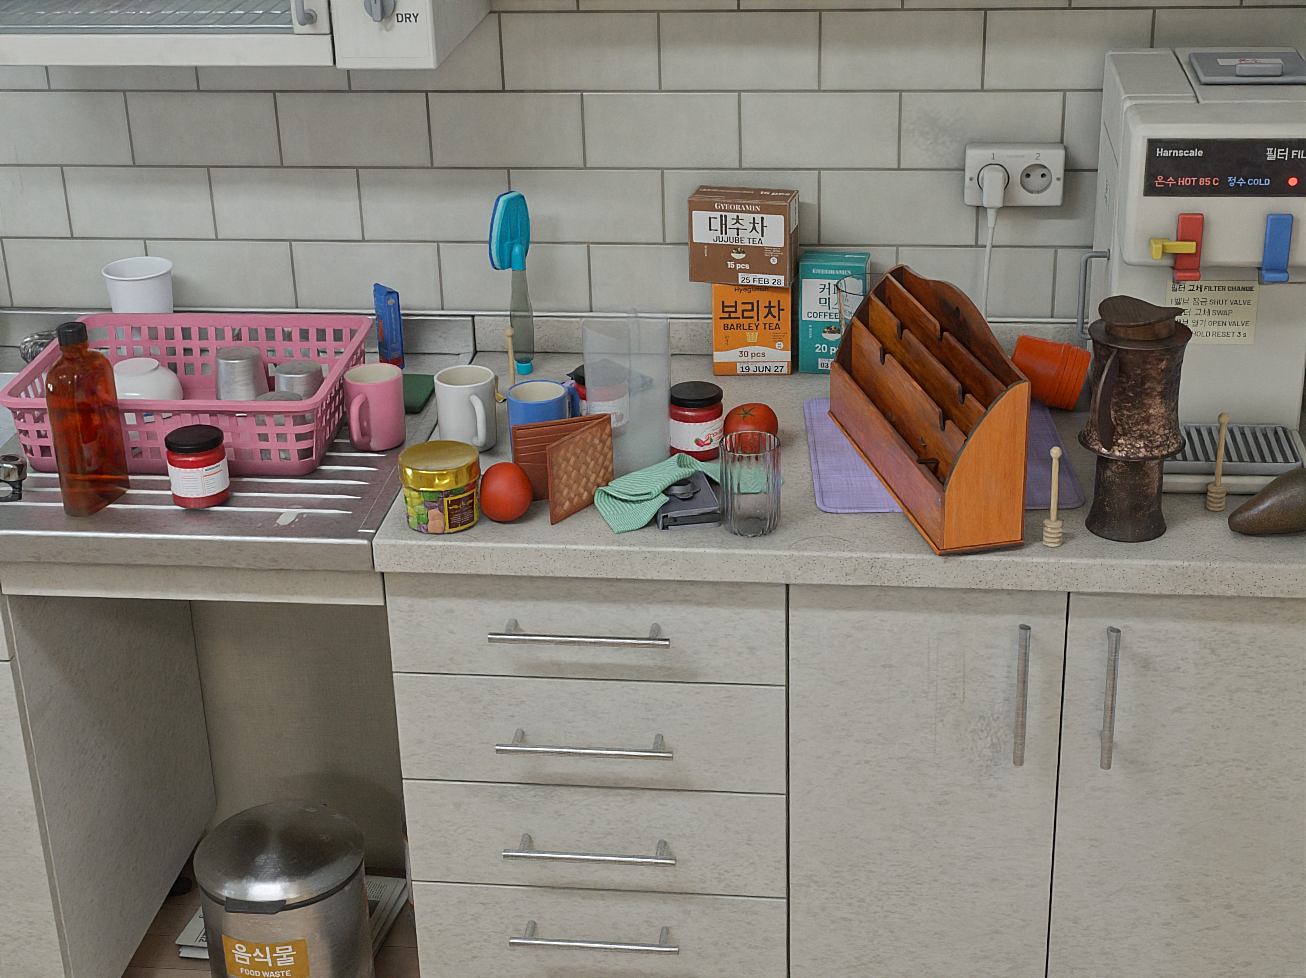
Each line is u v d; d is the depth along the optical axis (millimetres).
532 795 2392
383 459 2452
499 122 2643
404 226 2716
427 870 2454
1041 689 2256
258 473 2414
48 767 2517
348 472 2420
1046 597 2209
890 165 2604
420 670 2341
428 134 2661
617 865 2418
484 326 2750
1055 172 2543
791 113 2592
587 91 2612
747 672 2291
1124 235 2206
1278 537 2184
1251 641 2202
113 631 2714
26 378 2466
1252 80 2283
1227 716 2242
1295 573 2128
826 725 2307
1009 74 2540
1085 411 2515
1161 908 2352
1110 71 2408
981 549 2163
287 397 2436
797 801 2352
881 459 2326
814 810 2354
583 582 2270
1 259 2806
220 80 2665
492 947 2489
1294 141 2132
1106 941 2379
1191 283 2315
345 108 2660
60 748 2552
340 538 2251
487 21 2591
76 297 2816
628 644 2245
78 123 2713
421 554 2242
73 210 2764
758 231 2565
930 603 2229
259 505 2343
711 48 2571
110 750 2713
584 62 2598
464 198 2690
